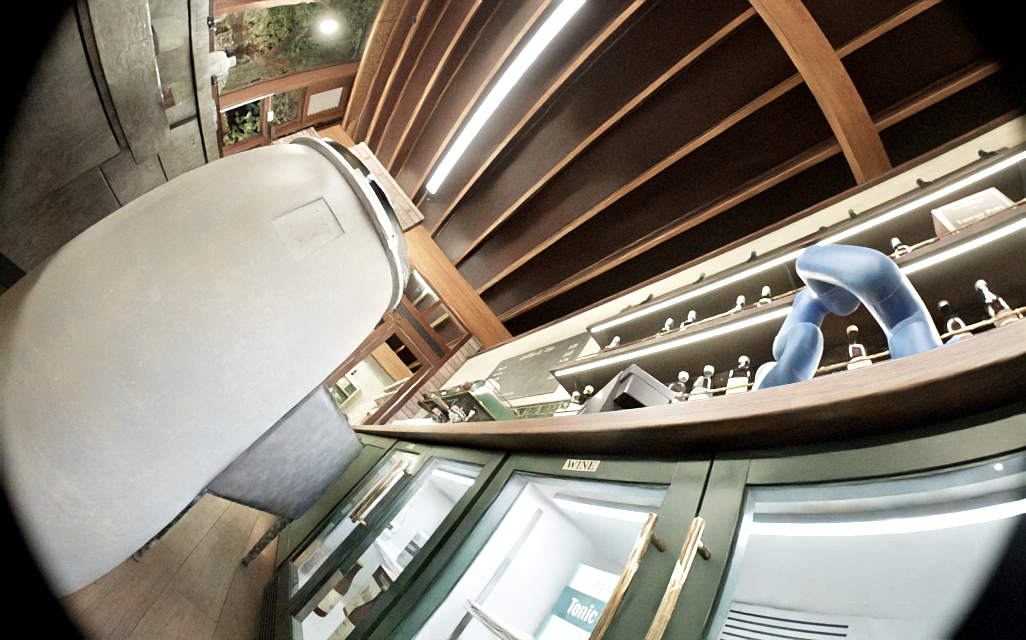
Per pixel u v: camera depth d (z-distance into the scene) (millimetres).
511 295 5542
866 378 232
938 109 1314
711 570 245
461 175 4593
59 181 430
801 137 2183
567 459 552
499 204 4543
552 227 4291
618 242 3885
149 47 380
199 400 355
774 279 1303
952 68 1067
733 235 3051
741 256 1871
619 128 3081
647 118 2871
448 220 5220
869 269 364
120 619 268
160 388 309
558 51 2893
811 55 1321
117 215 317
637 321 1898
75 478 206
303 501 1079
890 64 1405
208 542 845
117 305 274
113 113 468
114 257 283
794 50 1397
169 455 323
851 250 416
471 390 1621
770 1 1267
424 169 4913
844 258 421
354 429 2359
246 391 418
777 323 992
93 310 252
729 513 281
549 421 611
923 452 170
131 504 274
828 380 267
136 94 436
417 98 4152
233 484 677
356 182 545
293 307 456
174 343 324
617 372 1589
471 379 3905
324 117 4475
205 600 566
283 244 438
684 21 2159
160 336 310
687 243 3398
